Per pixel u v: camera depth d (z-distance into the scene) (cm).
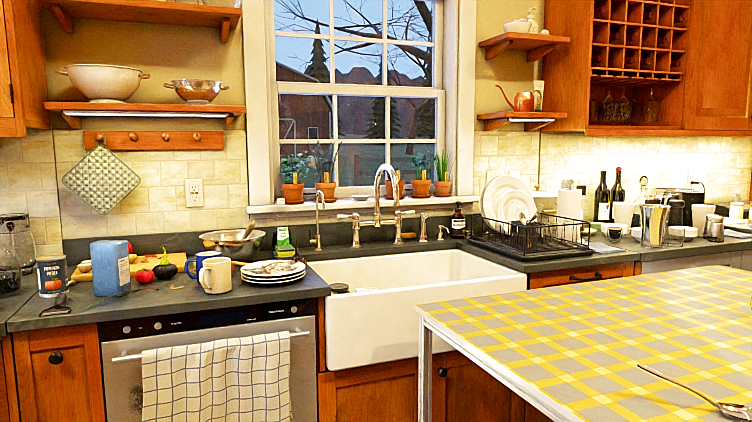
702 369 107.4
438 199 230.3
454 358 176.5
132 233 191.0
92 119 182.5
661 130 237.7
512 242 194.6
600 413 90.1
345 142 226.0
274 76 214.1
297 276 160.1
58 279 145.6
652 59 234.9
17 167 175.1
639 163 277.3
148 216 192.3
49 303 139.3
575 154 260.8
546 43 226.6
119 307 135.3
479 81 237.1
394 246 215.3
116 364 137.3
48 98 175.4
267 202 206.7
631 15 233.1
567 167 260.0
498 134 243.4
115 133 183.2
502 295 161.6
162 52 187.9
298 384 156.9
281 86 212.4
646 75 237.8
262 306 149.8
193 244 198.4
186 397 139.6
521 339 124.8
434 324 142.7
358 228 211.8
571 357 114.0
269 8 210.0
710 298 156.9
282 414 149.2
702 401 94.1
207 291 146.7
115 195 181.4
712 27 241.1
